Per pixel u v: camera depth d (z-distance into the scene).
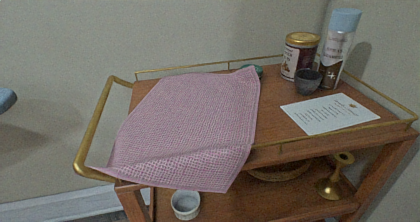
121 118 0.900
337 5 0.746
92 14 0.667
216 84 0.707
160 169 0.400
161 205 0.712
